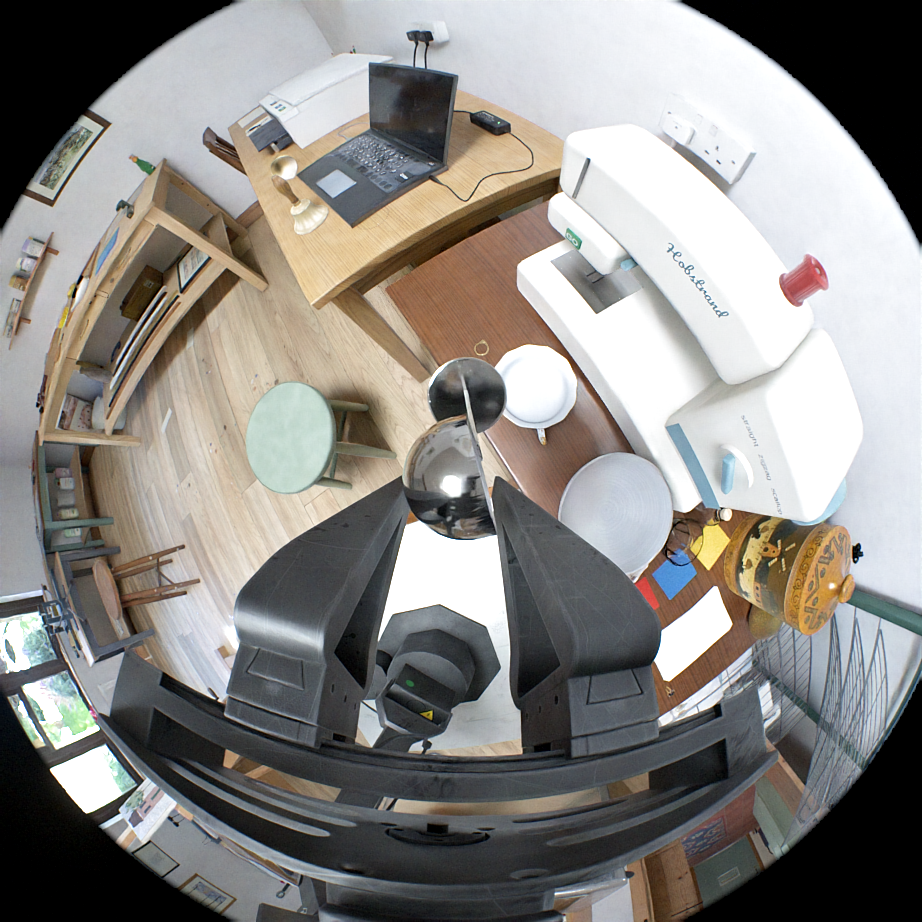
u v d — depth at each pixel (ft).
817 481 0.446
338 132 1.756
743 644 1.256
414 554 1.721
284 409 2.665
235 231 4.441
